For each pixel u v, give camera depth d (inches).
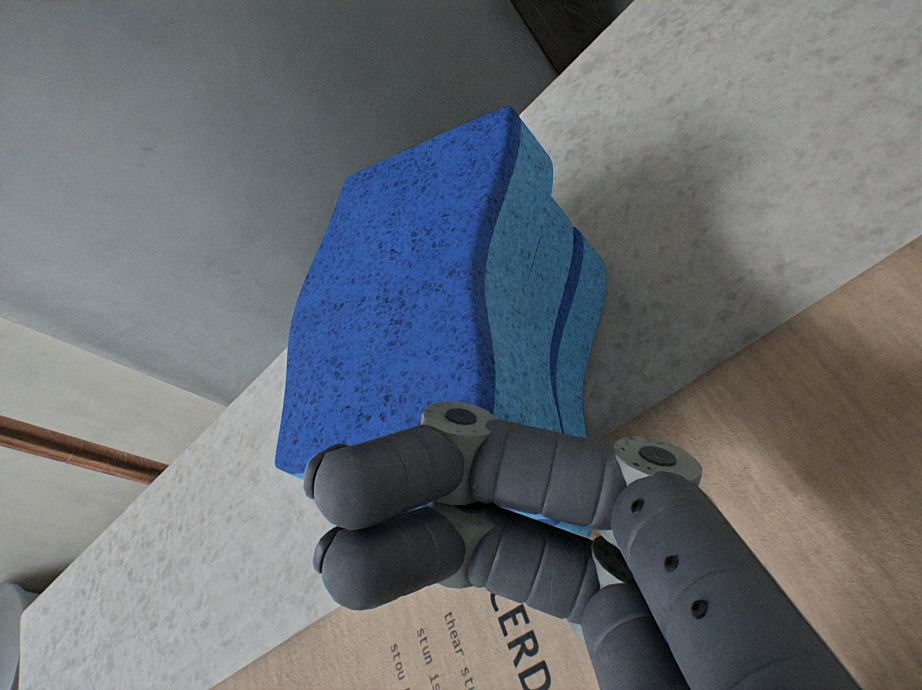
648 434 7.89
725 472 7.21
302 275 19.18
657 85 10.25
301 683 9.35
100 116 14.25
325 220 18.37
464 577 4.84
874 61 8.34
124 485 56.40
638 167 9.82
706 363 8.02
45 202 15.21
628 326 8.84
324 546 4.35
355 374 6.56
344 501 4.06
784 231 8.12
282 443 6.77
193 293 18.46
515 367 6.21
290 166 17.00
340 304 7.25
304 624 9.98
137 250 16.87
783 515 6.72
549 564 4.64
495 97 21.25
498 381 5.80
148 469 22.33
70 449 20.35
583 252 8.63
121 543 13.62
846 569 6.24
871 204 7.65
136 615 12.39
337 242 7.85
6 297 18.17
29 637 14.20
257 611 10.65
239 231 17.43
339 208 8.18
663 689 3.72
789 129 8.64
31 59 13.09
